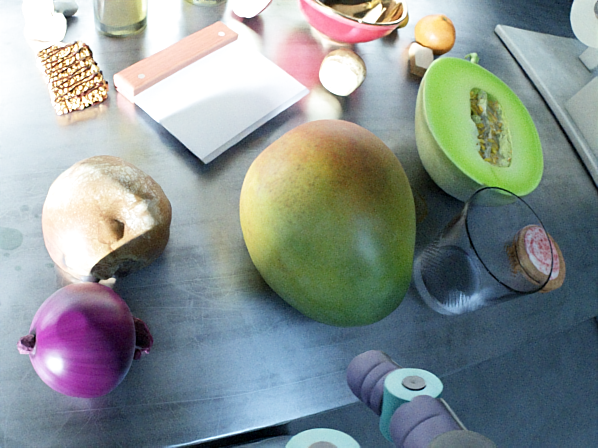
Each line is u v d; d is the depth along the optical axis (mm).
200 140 382
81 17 453
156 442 293
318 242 255
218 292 341
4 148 373
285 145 278
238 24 471
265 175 278
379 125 430
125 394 304
